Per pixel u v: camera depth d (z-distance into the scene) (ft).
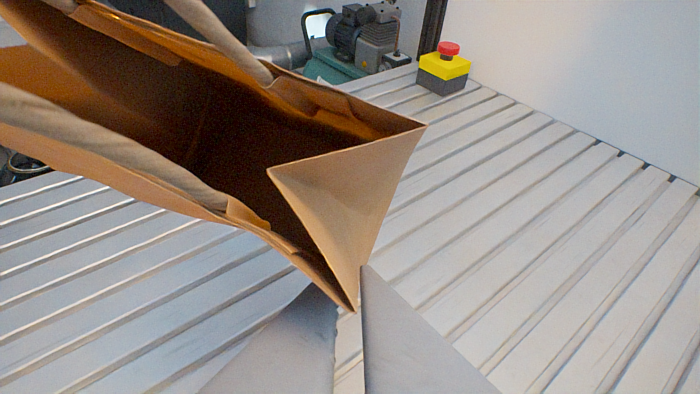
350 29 5.451
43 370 1.091
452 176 1.906
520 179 1.912
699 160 1.932
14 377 1.095
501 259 1.521
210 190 0.300
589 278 1.482
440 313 1.323
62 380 1.076
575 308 1.377
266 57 6.073
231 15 8.402
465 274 1.506
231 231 1.529
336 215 0.545
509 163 2.006
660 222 1.751
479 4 2.483
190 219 1.558
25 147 0.446
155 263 1.389
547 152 2.108
